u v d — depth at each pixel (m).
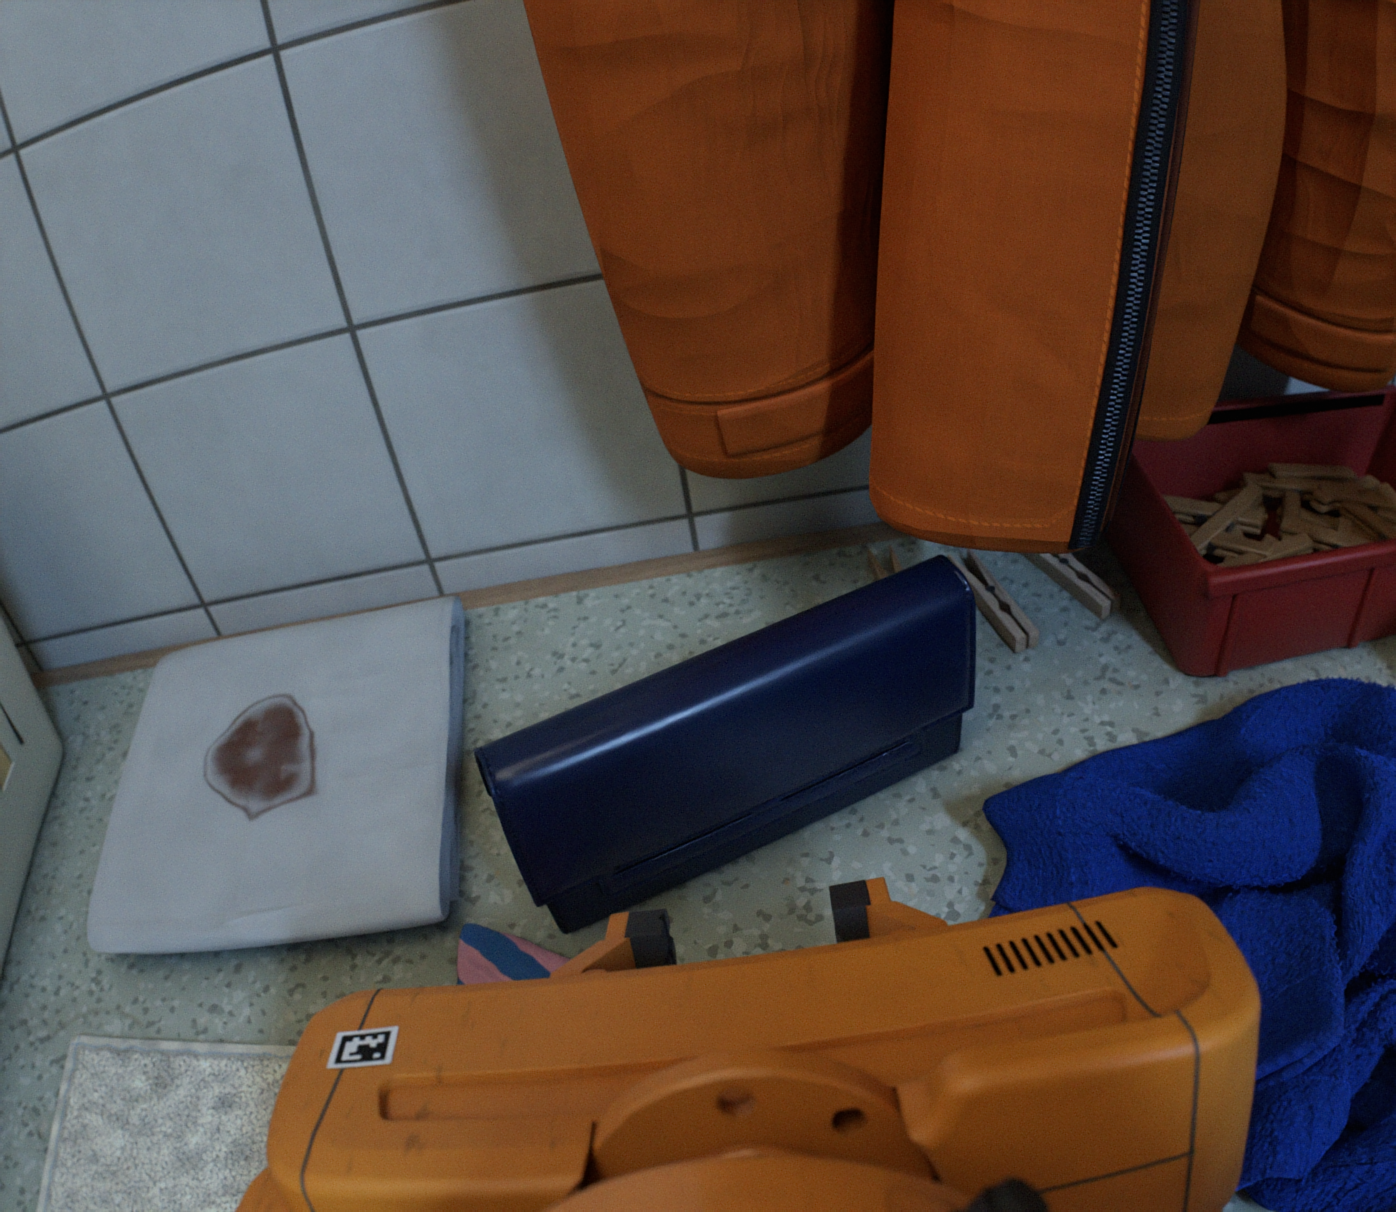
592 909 0.430
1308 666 0.503
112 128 0.402
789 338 0.420
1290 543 0.521
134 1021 0.406
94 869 0.472
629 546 0.615
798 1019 0.201
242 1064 0.388
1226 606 0.471
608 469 0.579
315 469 0.548
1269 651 0.497
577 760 0.375
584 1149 0.168
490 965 0.415
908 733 0.452
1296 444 0.576
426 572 0.605
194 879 0.436
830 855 0.455
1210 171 0.372
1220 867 0.372
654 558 0.615
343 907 0.421
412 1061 0.198
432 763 0.484
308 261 0.471
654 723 0.383
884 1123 0.168
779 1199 0.118
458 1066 0.196
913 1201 0.123
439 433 0.548
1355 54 0.357
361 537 0.582
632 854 0.414
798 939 0.426
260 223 0.453
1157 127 0.298
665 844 0.421
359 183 0.451
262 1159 0.355
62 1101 0.369
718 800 0.417
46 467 0.512
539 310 0.512
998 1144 0.161
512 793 0.368
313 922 0.418
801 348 0.425
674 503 0.600
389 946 0.435
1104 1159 0.163
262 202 0.446
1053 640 0.535
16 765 0.473
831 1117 0.168
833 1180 0.123
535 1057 0.198
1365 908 0.338
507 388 0.537
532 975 0.412
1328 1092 0.294
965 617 0.425
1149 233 0.321
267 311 0.484
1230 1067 0.163
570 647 0.564
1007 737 0.493
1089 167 0.313
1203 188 0.376
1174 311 0.412
